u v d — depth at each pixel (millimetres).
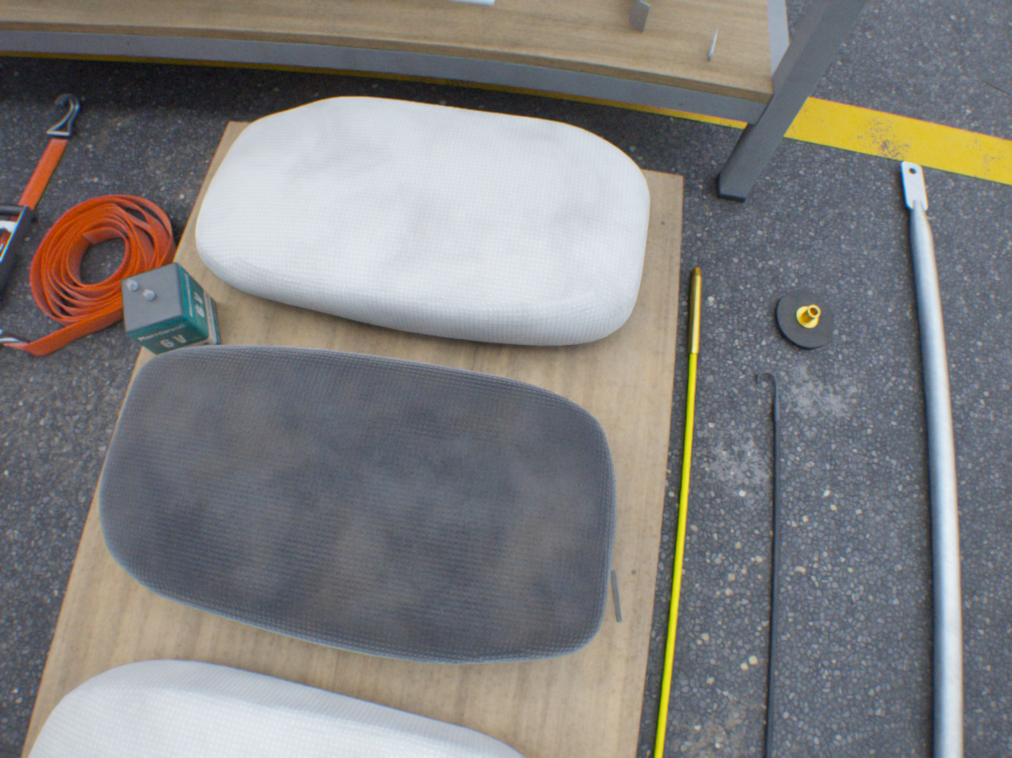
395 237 579
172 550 488
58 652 552
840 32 589
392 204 590
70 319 796
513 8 734
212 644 560
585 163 616
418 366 553
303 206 590
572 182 605
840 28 585
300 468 502
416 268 571
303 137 625
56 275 821
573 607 482
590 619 485
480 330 595
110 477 521
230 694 468
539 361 659
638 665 561
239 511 491
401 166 606
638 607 578
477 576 481
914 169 911
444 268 571
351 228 580
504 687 554
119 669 493
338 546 484
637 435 634
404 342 665
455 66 743
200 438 512
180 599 486
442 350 662
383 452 507
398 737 449
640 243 606
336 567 480
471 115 639
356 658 560
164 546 490
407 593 477
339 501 495
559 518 502
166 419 521
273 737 439
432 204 591
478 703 549
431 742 451
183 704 451
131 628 563
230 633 564
